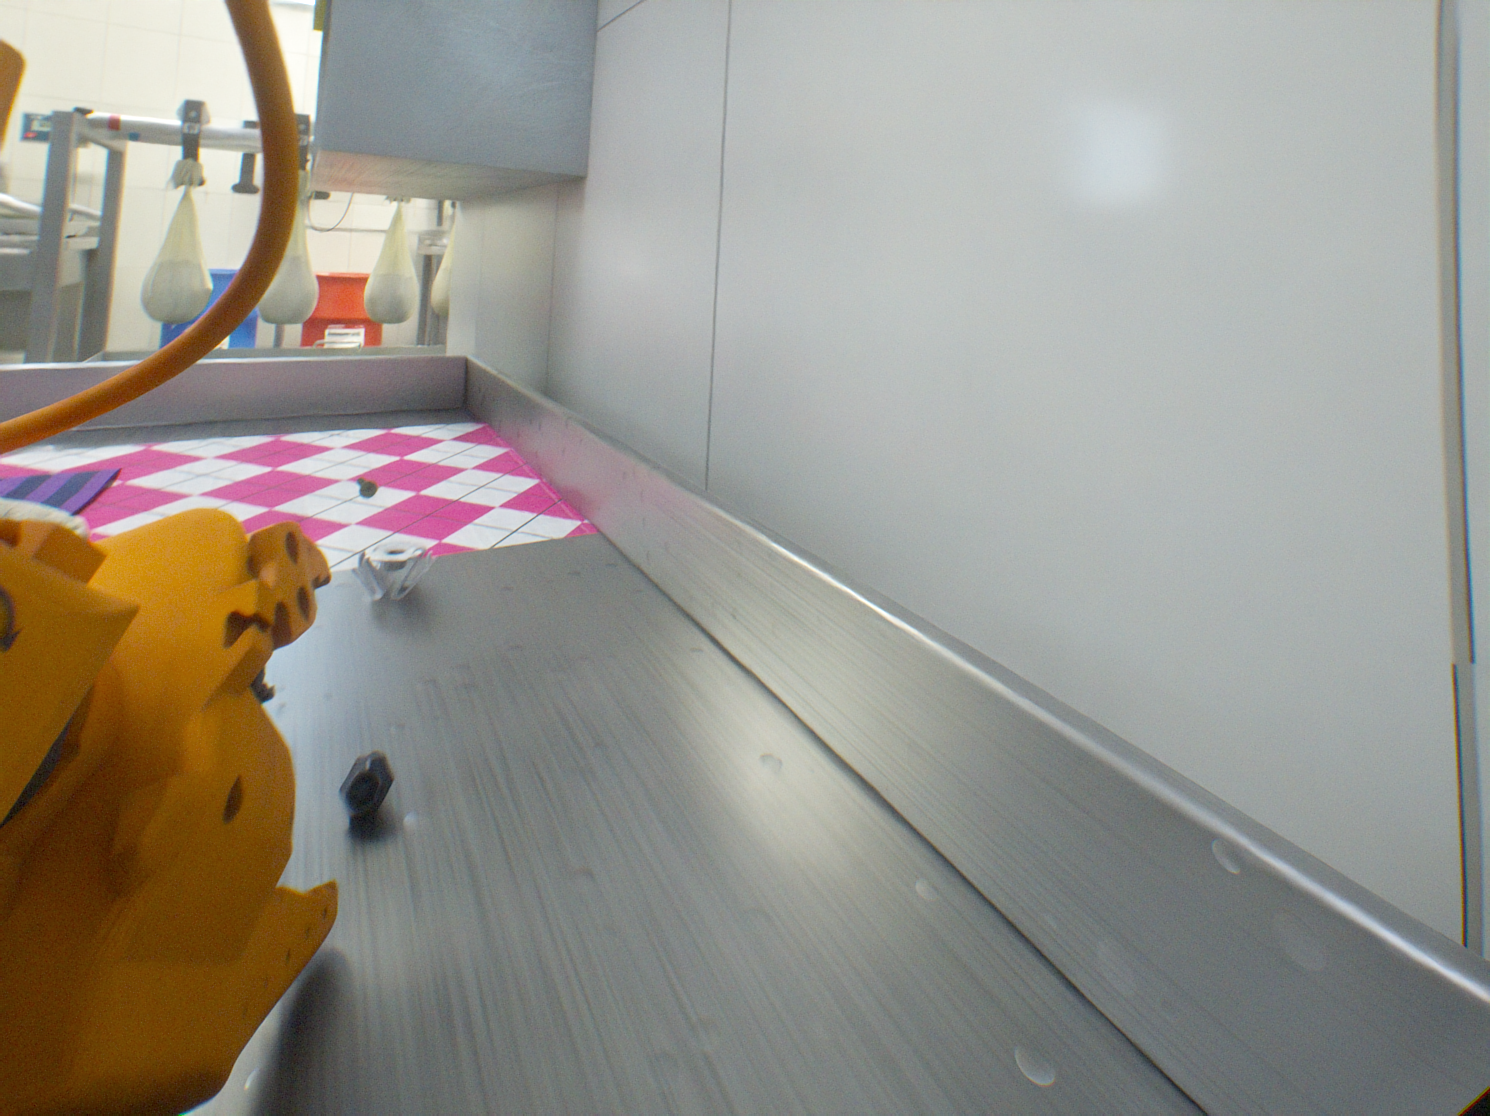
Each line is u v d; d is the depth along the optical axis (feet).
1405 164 0.517
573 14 1.952
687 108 1.481
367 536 1.199
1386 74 0.529
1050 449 0.730
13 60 0.221
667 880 0.564
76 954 0.273
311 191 6.907
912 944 0.525
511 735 0.721
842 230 1.034
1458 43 0.500
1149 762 0.480
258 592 0.359
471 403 2.179
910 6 0.948
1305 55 0.571
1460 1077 0.342
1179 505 0.624
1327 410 0.543
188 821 0.300
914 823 0.622
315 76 13.111
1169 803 0.455
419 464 1.597
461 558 1.134
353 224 13.344
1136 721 0.644
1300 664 0.549
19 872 0.291
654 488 1.088
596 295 1.843
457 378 2.246
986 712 0.567
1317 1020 0.391
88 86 11.579
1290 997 0.401
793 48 1.172
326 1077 0.432
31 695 0.232
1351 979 0.381
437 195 3.118
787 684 0.781
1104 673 0.670
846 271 1.020
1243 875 0.421
